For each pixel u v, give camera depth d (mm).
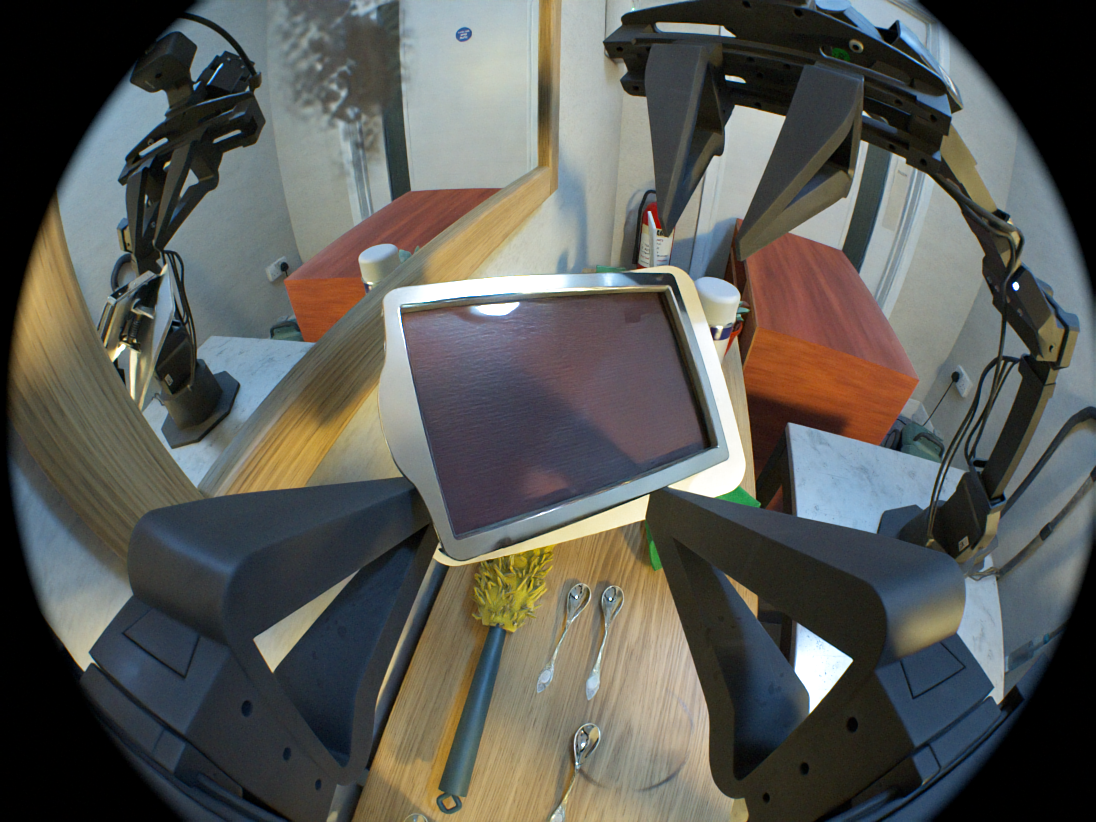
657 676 344
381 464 301
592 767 280
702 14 105
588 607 399
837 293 1045
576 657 361
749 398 1001
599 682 341
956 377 1317
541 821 239
